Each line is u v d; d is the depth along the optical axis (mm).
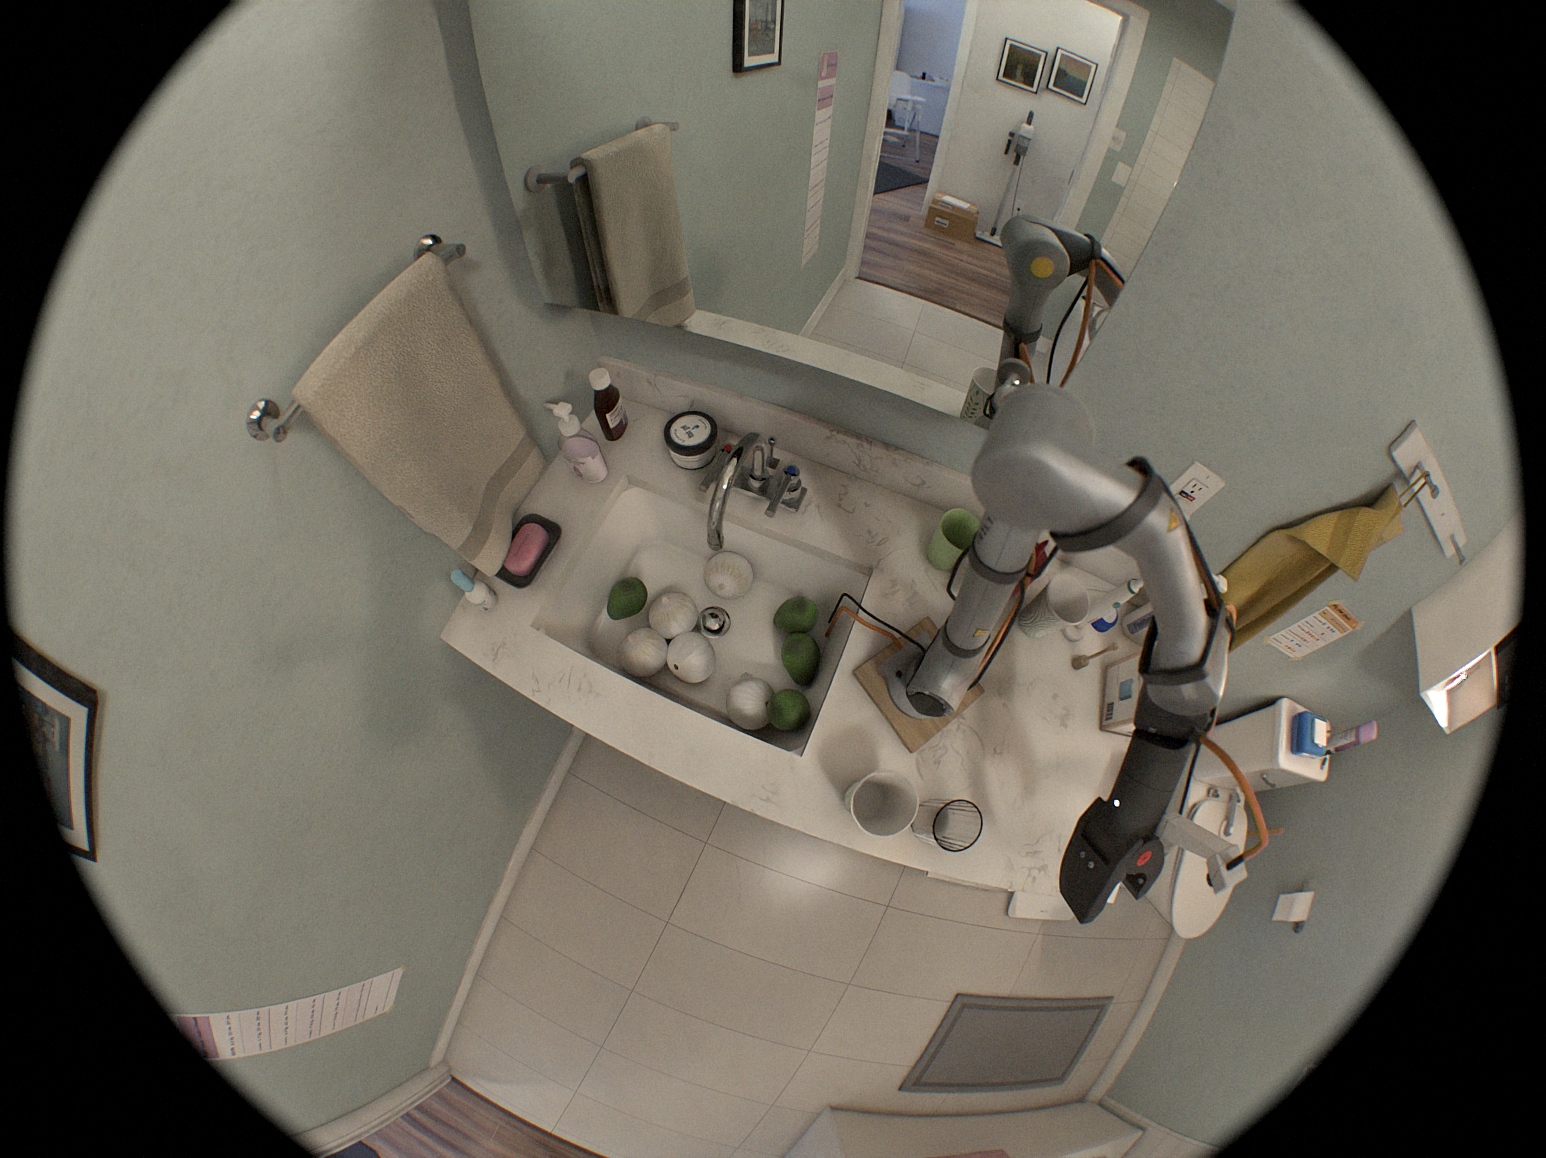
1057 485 218
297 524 346
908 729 598
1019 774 576
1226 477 439
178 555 192
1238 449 397
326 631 416
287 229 200
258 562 300
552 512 752
